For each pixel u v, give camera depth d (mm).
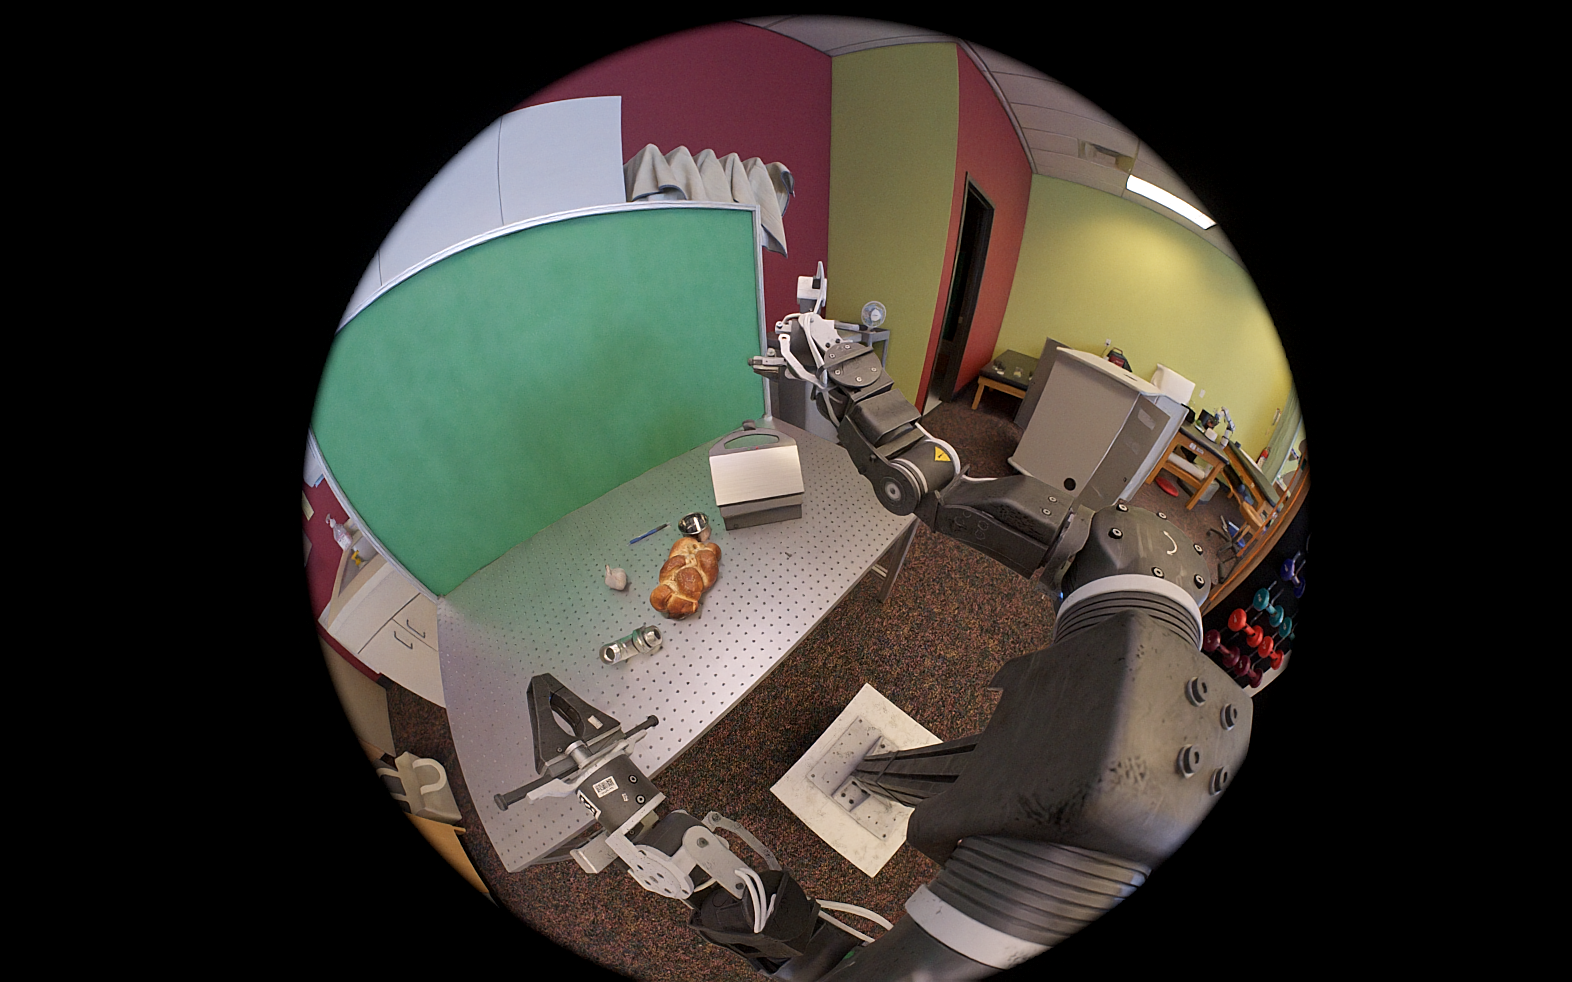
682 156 722
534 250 424
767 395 1226
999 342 4050
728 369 1047
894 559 1178
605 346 695
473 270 341
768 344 1819
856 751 606
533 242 410
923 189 1343
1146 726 52
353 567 457
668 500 889
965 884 58
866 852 441
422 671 634
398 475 387
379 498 350
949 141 1019
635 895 497
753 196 1018
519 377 559
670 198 807
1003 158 1456
